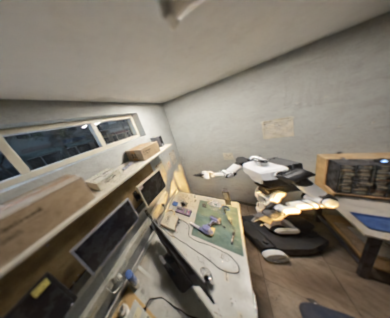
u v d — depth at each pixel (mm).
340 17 613
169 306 691
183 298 706
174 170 1846
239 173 1678
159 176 1093
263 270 1114
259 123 1294
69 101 725
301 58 955
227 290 691
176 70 713
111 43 365
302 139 1169
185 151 2013
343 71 881
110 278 745
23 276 473
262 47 725
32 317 386
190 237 1042
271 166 989
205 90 1429
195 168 2066
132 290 804
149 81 771
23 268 476
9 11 221
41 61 360
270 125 1250
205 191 2189
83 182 515
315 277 994
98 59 422
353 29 791
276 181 982
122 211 734
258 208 1303
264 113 1233
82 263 532
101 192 585
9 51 300
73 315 598
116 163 951
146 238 1113
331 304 858
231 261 812
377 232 773
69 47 337
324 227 1307
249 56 820
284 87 1076
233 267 780
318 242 1110
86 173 748
